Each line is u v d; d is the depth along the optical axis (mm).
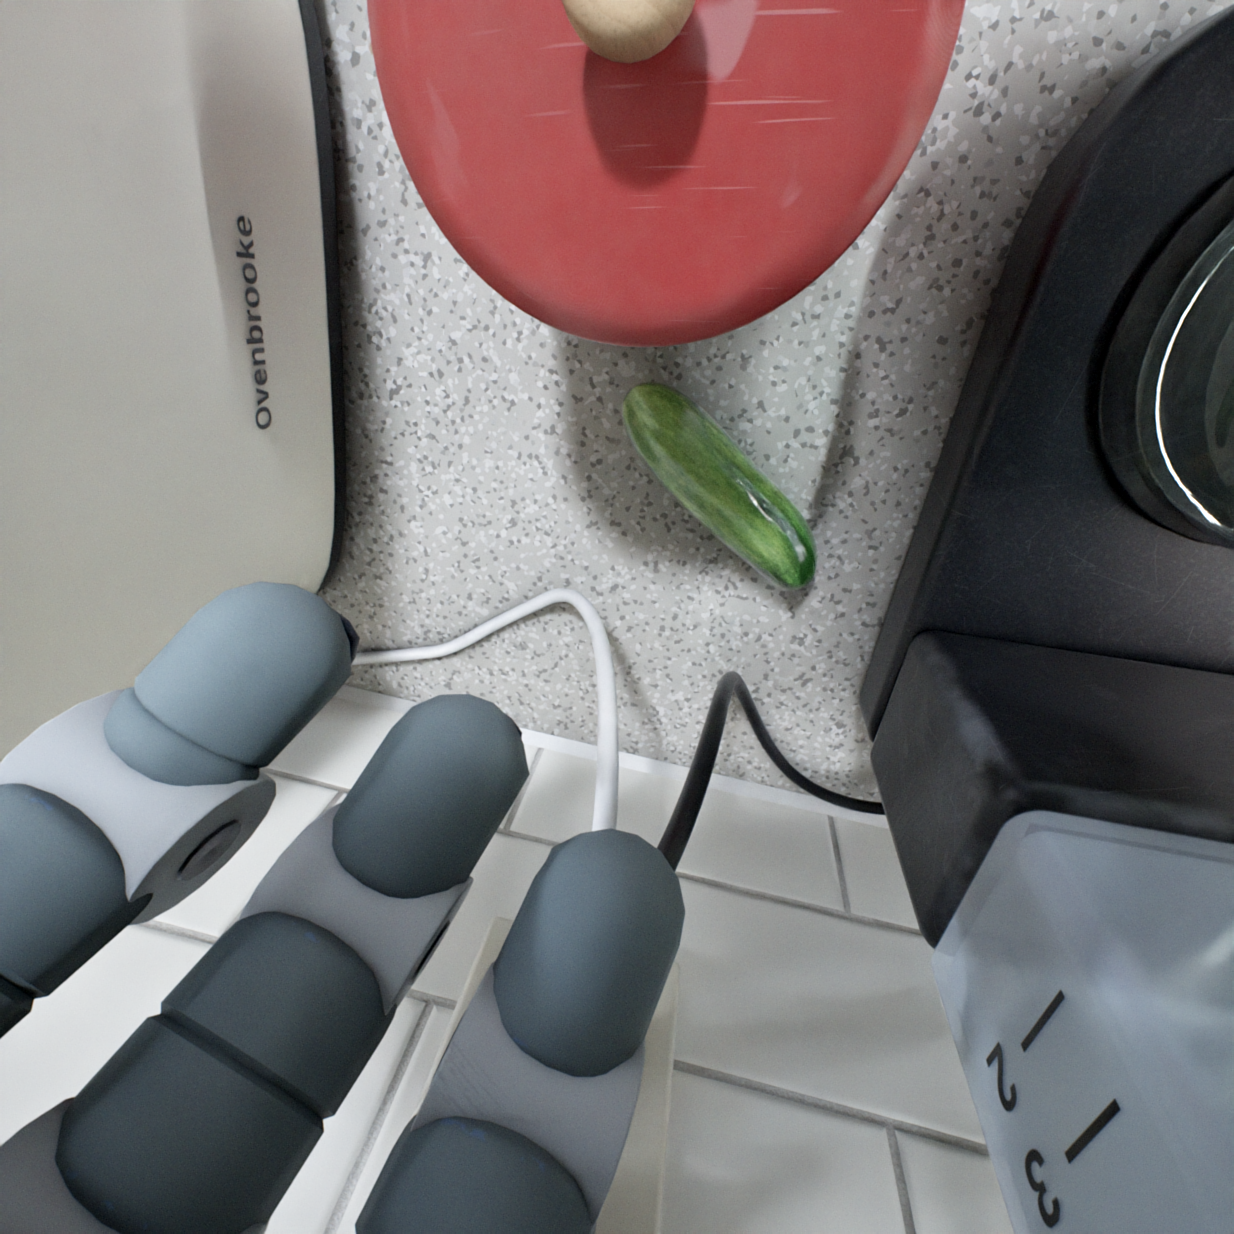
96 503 157
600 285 123
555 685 307
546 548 275
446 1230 65
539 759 311
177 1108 68
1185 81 152
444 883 94
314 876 89
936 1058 212
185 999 77
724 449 220
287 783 270
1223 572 201
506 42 106
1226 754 167
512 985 82
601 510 263
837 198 111
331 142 211
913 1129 192
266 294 196
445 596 294
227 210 175
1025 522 204
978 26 179
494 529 274
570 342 234
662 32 90
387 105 118
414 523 279
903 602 236
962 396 211
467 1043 78
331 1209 154
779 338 223
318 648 90
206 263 172
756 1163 177
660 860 92
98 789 79
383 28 111
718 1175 173
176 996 78
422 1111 75
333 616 95
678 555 266
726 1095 191
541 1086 76
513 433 254
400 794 92
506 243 122
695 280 120
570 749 319
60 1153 66
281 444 219
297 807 259
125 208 147
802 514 250
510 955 85
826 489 244
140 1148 66
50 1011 181
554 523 269
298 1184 157
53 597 153
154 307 160
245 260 185
